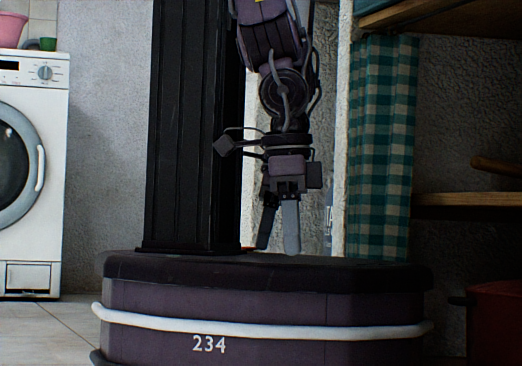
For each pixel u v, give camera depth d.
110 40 4.553
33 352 2.523
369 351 1.571
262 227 1.918
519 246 2.224
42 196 3.891
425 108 2.191
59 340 2.770
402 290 1.598
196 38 1.755
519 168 2.048
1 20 3.927
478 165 2.024
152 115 1.773
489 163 2.028
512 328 1.705
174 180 1.753
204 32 1.754
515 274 2.220
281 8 1.529
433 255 2.182
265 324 1.527
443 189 2.193
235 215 1.844
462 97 2.210
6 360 2.376
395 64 2.031
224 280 1.531
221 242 1.781
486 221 2.190
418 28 2.142
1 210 3.819
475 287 1.793
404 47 2.020
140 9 4.587
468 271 2.198
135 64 4.573
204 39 1.755
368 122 2.028
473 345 1.776
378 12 2.074
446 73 2.204
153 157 1.768
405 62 2.017
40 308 3.632
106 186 4.525
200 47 1.752
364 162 2.031
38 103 3.901
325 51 2.770
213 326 1.530
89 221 4.503
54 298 4.055
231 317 1.538
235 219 1.850
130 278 1.617
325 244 2.498
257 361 1.523
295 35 1.517
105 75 4.542
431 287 1.729
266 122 2.727
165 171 1.759
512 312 1.706
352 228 2.102
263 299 1.528
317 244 2.744
